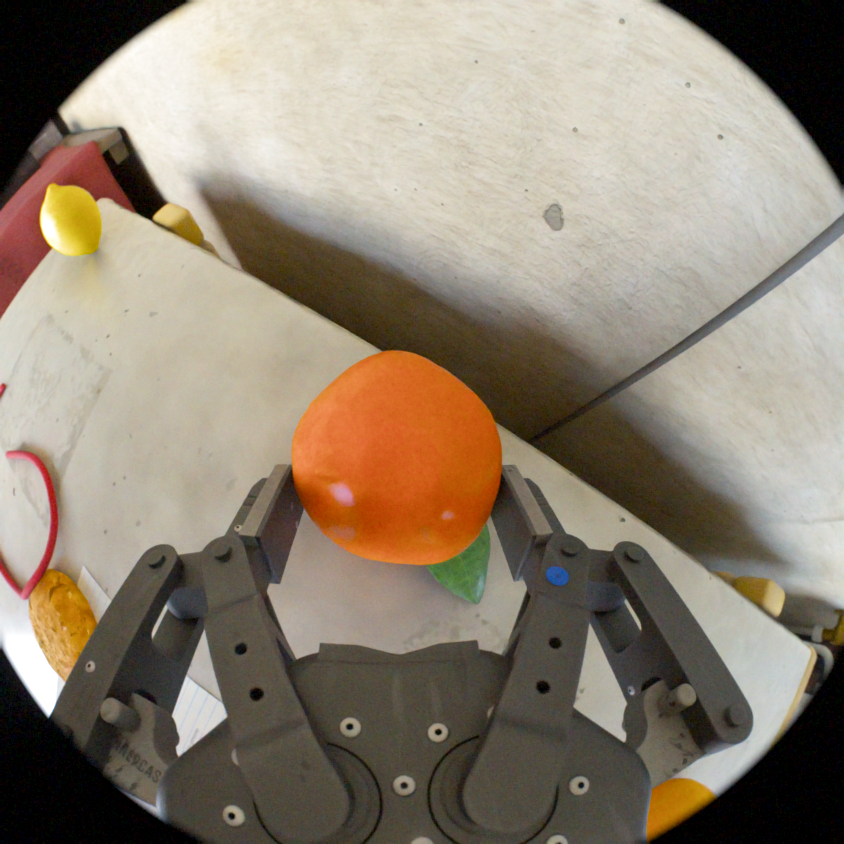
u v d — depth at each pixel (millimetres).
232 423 144
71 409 134
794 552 202
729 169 67
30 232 178
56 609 82
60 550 107
